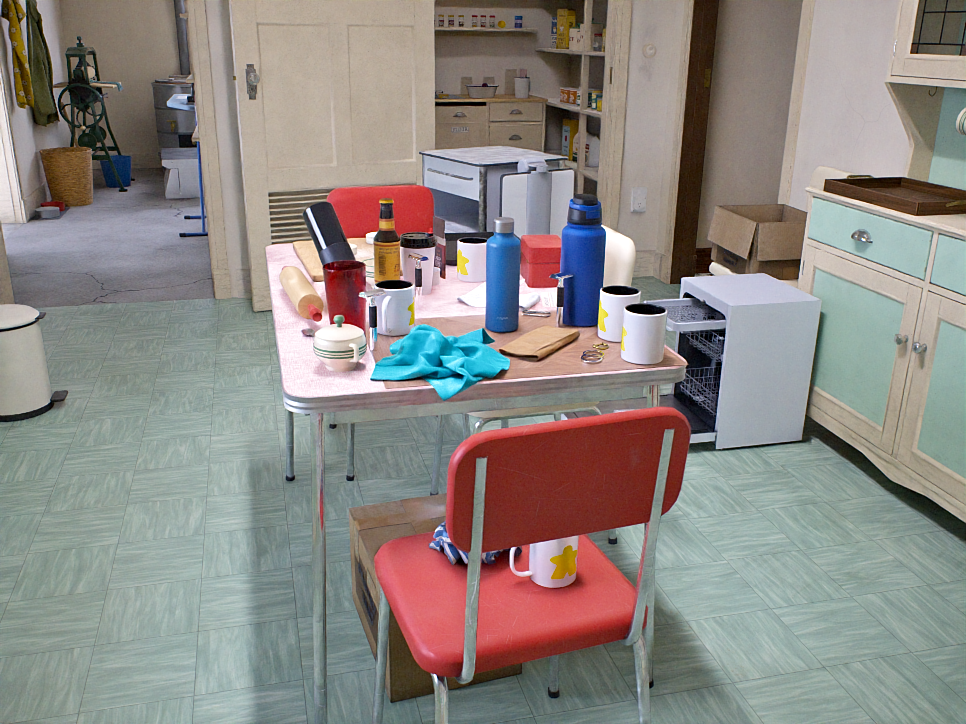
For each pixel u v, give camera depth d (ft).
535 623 4.724
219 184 15.119
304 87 14.262
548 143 23.921
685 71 15.782
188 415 11.021
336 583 7.724
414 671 6.330
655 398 5.831
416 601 4.893
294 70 14.109
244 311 15.086
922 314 8.548
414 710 6.295
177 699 6.367
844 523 8.786
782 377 10.119
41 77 23.011
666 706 6.365
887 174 11.048
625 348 5.694
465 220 12.365
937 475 8.510
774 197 17.793
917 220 8.457
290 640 6.997
